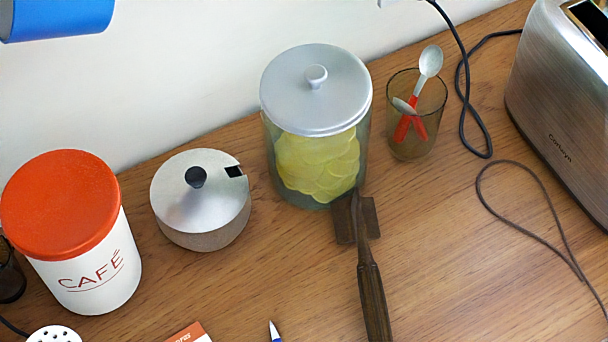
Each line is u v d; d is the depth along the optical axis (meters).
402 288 0.913
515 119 1.014
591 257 0.926
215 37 0.930
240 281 0.923
